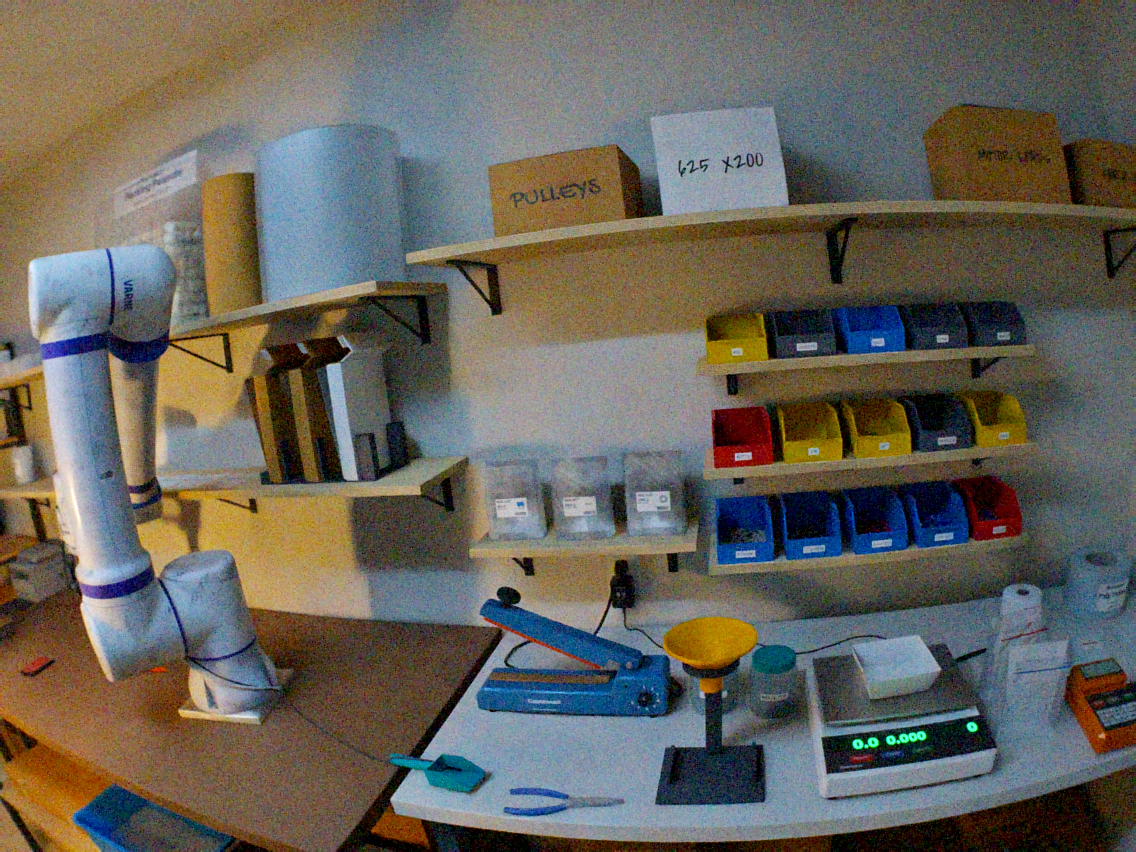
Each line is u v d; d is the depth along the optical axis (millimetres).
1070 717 712
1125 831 802
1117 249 980
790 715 949
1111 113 898
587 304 1272
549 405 1325
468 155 1267
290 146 1038
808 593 1275
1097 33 832
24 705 980
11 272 1696
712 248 1199
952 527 1017
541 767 908
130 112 1450
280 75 1325
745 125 931
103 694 1089
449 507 1404
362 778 890
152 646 935
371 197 1109
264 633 1442
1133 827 776
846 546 1117
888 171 1089
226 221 1181
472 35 1214
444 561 1445
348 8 1258
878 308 1133
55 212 1587
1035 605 1009
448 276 1323
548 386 1319
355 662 1290
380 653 1329
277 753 948
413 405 1392
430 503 1426
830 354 1026
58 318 786
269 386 1243
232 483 1337
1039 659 726
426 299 1343
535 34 1187
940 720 756
